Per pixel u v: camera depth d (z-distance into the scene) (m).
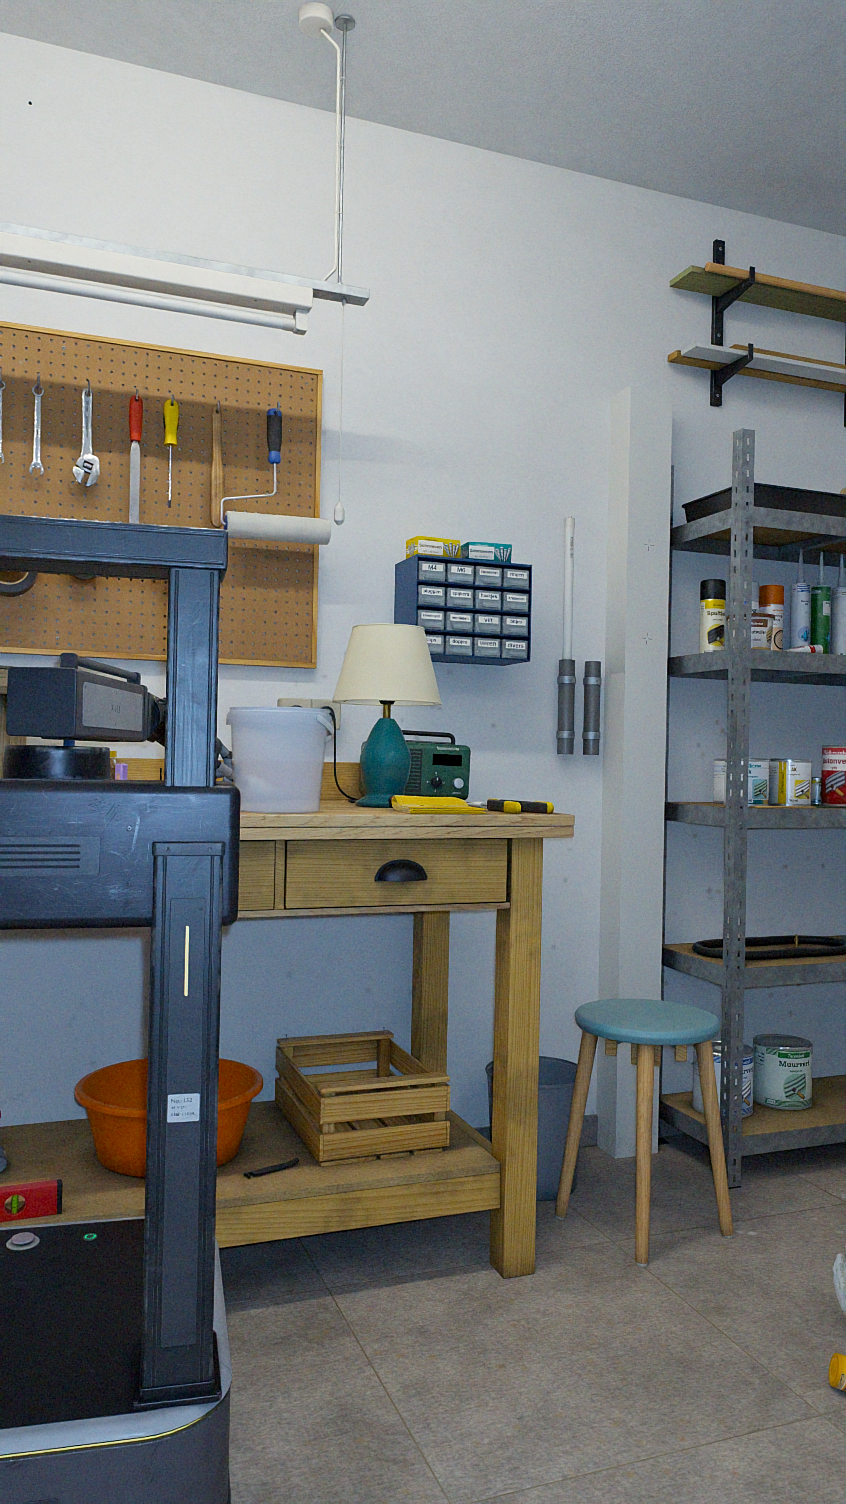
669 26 2.201
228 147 2.432
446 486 2.625
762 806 2.547
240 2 2.156
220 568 1.258
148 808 1.237
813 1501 1.451
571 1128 2.317
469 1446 1.551
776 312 2.976
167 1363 1.232
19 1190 1.775
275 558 2.450
